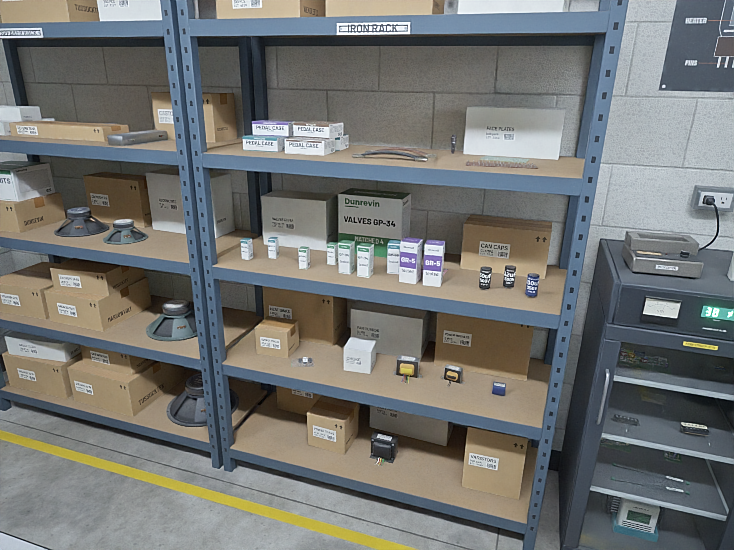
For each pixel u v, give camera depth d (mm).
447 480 1885
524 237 1678
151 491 1969
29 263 2688
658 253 1414
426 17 1294
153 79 2103
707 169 1598
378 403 1731
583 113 1618
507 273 1591
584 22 1192
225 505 1911
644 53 1550
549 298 1547
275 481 2029
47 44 2198
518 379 1827
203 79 2033
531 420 1607
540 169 1430
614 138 1650
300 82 1913
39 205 2168
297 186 2057
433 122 1810
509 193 1808
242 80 1940
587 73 1614
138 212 2181
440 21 1287
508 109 1625
